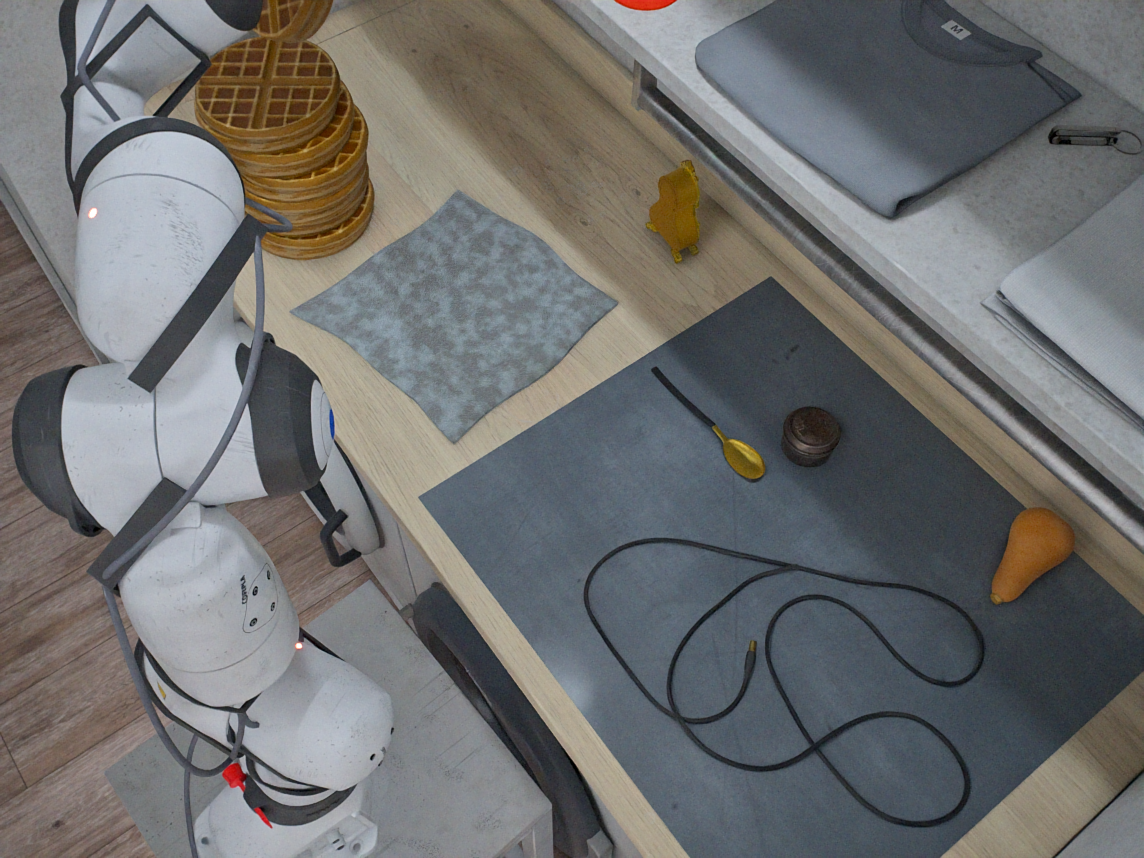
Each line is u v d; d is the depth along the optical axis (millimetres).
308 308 1468
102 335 751
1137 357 811
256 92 1369
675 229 1488
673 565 1281
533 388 1412
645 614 1248
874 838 1126
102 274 740
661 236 1552
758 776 1156
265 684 912
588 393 1408
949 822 1135
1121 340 820
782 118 962
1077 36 1004
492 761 1346
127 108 937
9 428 2444
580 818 1487
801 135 952
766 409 1398
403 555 1785
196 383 777
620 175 1613
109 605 794
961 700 1203
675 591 1264
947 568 1285
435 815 1312
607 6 1056
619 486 1336
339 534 1962
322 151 1377
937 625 1248
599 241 1545
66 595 2240
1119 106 991
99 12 932
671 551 1290
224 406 776
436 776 1336
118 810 2021
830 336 1461
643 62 1041
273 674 911
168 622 793
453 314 1469
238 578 806
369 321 1459
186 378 777
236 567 803
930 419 1395
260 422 777
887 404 1405
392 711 1031
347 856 1278
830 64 1001
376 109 1676
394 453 1357
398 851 1291
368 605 1450
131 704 2124
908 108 972
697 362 1436
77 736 2091
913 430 1384
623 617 1246
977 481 1347
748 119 978
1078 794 1153
